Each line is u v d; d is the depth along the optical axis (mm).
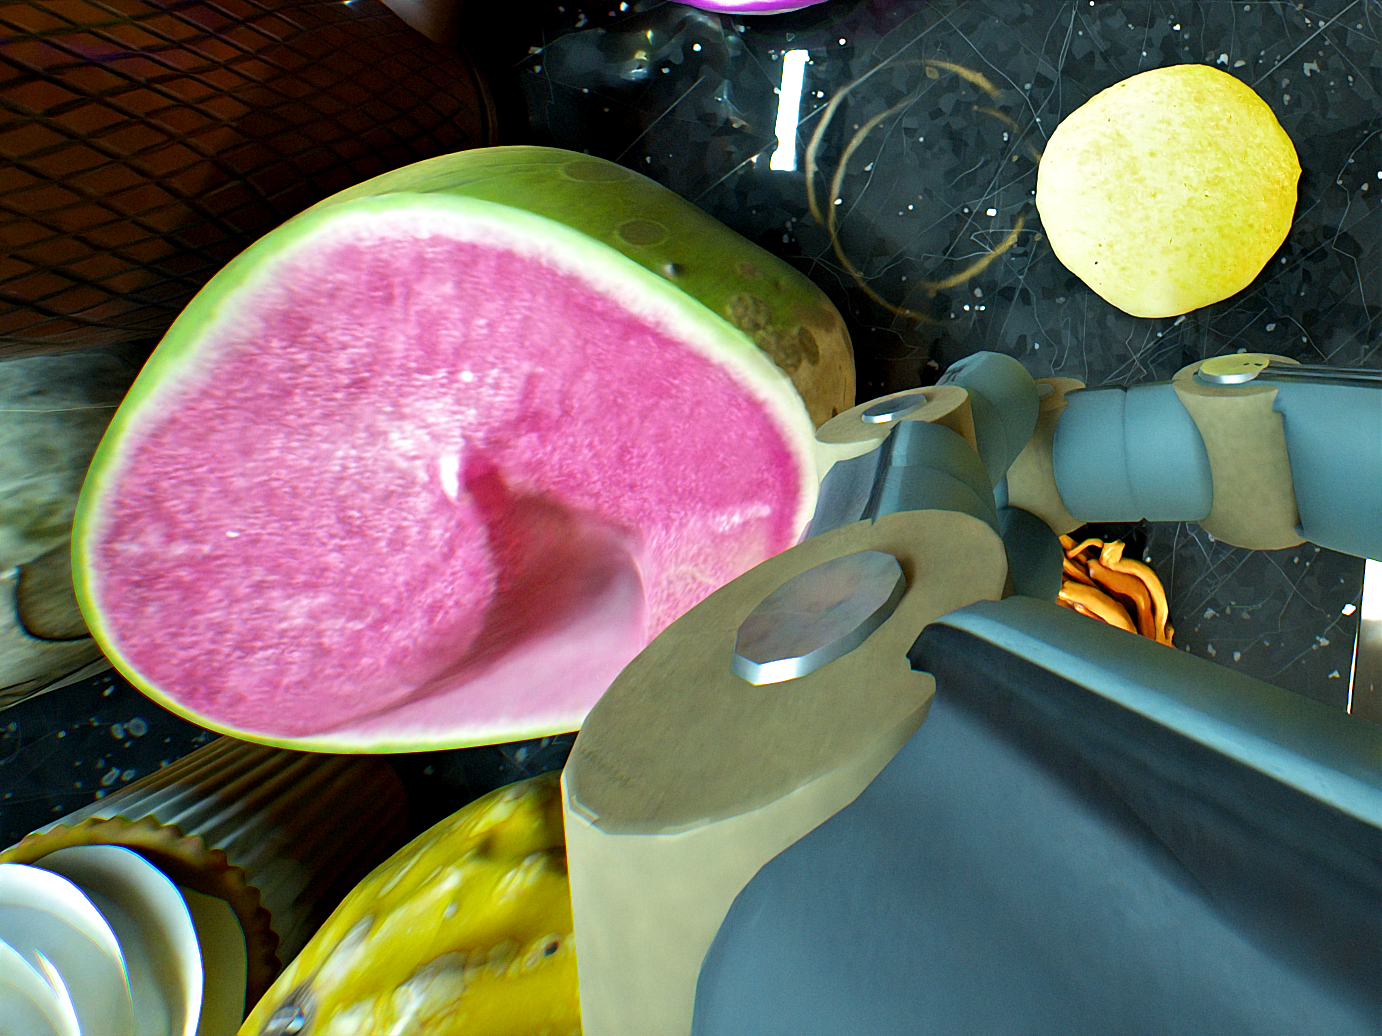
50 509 101
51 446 103
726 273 93
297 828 110
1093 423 64
